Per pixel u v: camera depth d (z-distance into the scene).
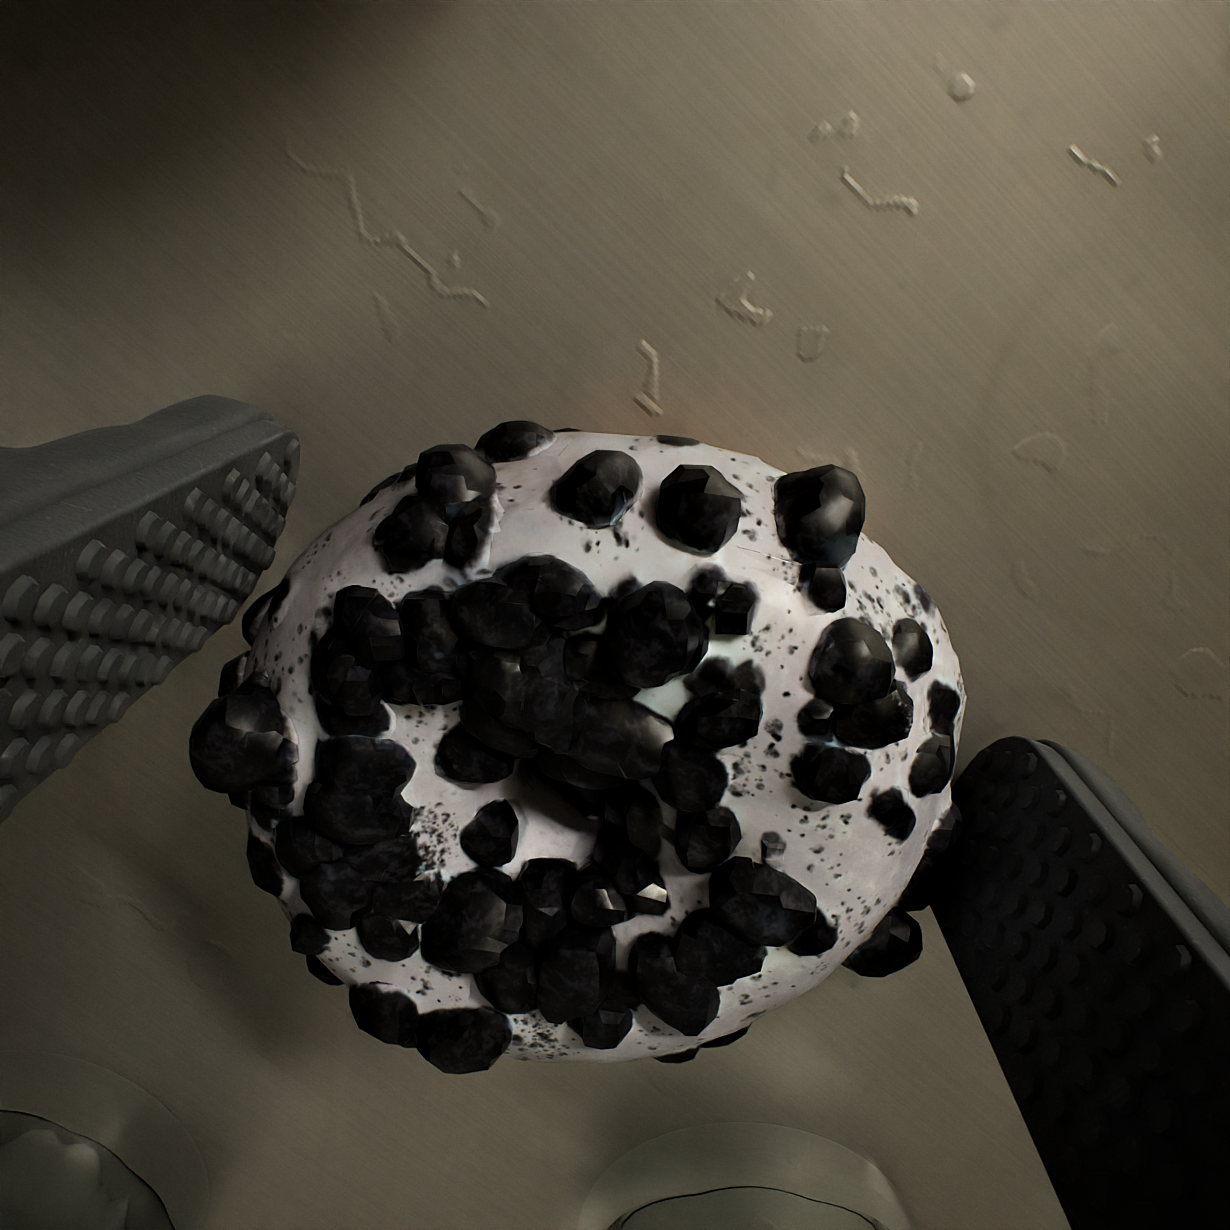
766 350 0.113
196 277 0.115
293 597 0.106
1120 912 0.088
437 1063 0.111
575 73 0.104
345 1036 0.156
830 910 0.102
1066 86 0.101
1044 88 0.101
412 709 0.100
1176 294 0.107
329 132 0.108
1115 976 0.086
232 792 0.110
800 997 0.146
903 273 0.109
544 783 0.121
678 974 0.104
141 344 0.118
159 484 0.079
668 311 0.112
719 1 0.100
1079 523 0.117
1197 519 0.116
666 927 0.106
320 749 0.101
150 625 0.086
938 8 0.099
